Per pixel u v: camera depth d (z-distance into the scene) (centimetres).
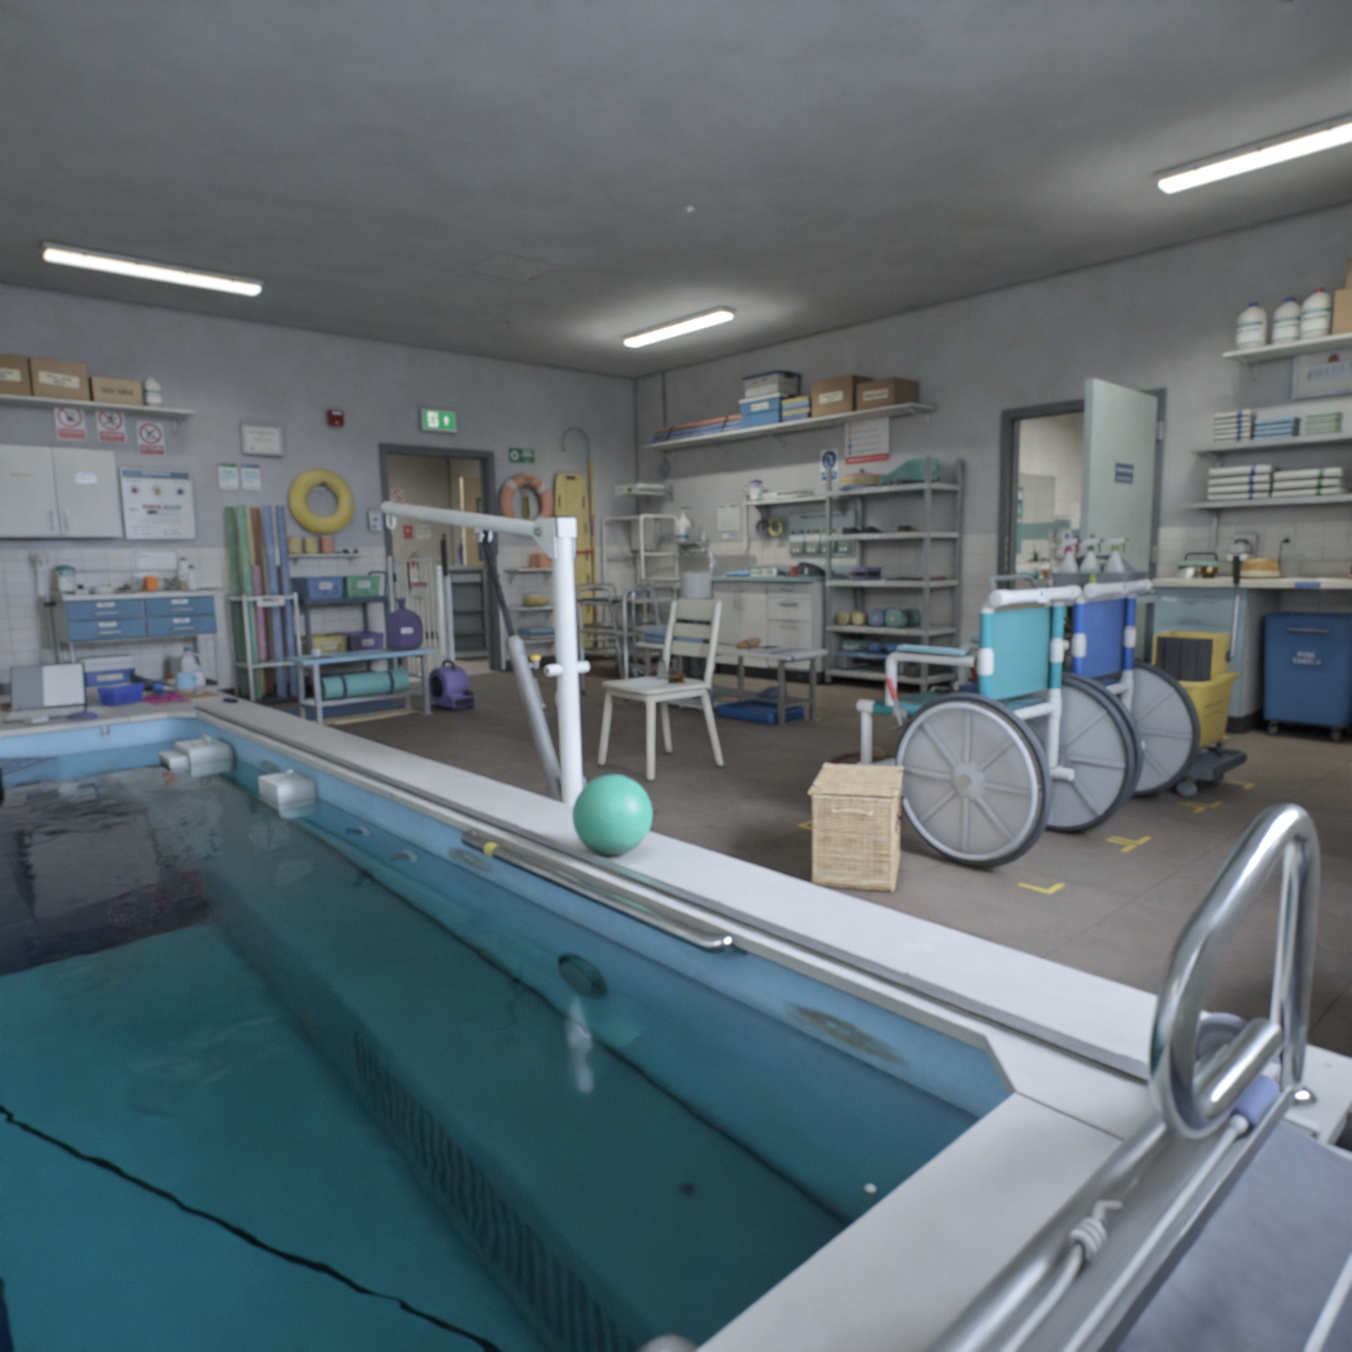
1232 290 558.5
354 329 752.5
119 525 648.1
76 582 644.5
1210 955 82.9
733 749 515.6
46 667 442.1
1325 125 413.7
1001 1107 109.6
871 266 611.7
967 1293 82.2
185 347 690.0
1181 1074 81.2
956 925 266.8
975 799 311.7
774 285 650.8
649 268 607.6
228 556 723.0
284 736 354.3
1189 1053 81.0
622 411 971.7
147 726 413.6
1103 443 536.5
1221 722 409.8
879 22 331.0
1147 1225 81.7
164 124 397.8
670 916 175.1
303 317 713.1
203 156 429.6
